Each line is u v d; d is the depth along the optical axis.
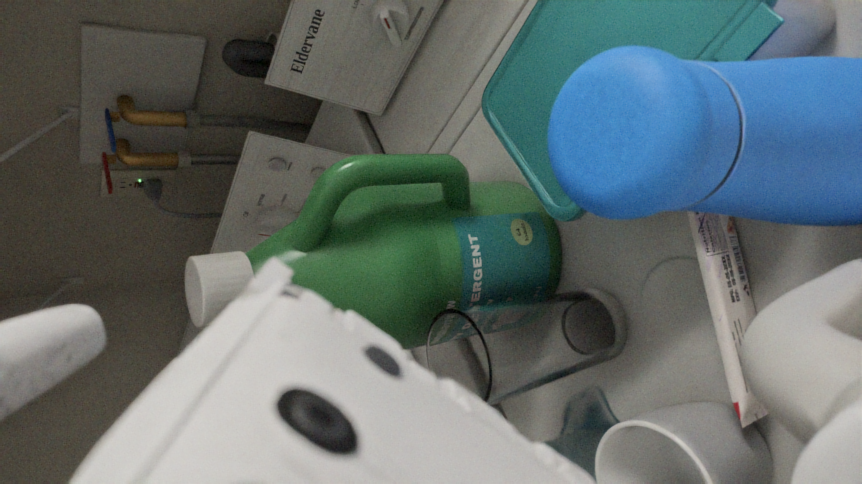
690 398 0.415
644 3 0.304
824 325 0.128
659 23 0.298
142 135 0.891
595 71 0.147
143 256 1.176
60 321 0.093
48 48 0.726
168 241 1.167
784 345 0.127
